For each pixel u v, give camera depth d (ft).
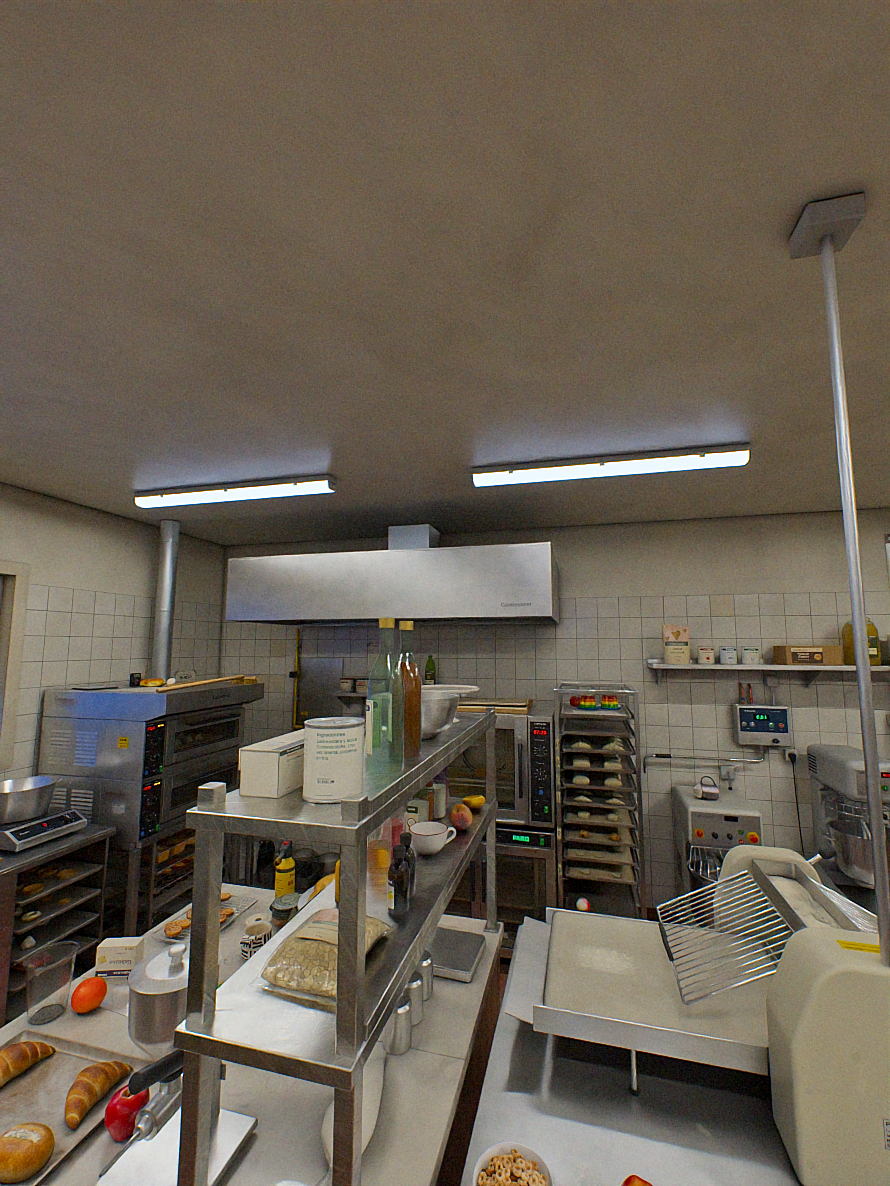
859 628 3.117
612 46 2.470
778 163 3.067
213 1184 2.864
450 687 5.512
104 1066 3.555
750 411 6.300
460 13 2.342
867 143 2.944
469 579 9.601
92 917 8.472
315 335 4.773
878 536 10.658
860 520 10.772
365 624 13.028
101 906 8.558
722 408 6.222
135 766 8.956
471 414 6.394
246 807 2.490
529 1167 2.766
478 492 9.635
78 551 10.474
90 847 8.741
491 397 5.956
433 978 4.740
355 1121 2.164
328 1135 3.047
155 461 8.042
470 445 7.381
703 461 7.407
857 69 2.567
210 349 5.001
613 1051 3.889
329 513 11.179
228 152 3.004
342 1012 2.208
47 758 9.474
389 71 2.579
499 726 9.696
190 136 2.910
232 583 10.949
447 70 2.574
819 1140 2.867
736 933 4.722
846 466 3.225
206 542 14.083
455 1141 3.616
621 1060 3.805
